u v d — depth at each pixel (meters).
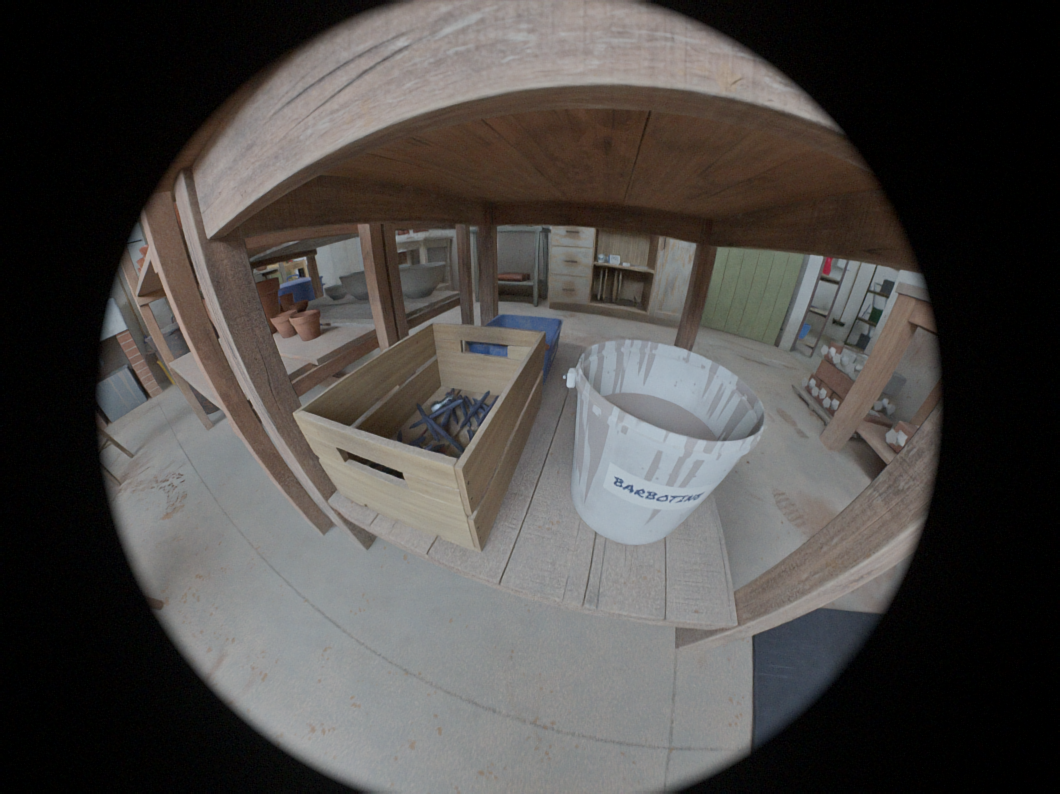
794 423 0.948
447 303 1.027
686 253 1.687
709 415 0.379
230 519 0.515
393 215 0.456
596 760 0.206
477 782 0.180
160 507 0.462
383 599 0.442
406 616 0.419
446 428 0.589
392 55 0.057
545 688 0.318
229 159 0.100
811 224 0.223
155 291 0.493
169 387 1.225
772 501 0.614
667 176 0.339
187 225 0.141
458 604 0.453
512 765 0.206
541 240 2.501
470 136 0.246
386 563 0.514
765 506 0.603
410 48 0.055
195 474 0.618
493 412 0.325
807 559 0.173
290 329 0.685
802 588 0.163
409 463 0.272
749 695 0.237
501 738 0.243
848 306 2.627
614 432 0.267
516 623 0.425
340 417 0.404
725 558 0.320
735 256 1.761
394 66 0.061
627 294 2.507
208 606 0.306
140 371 0.962
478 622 0.424
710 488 0.263
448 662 0.352
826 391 0.995
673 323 2.078
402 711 0.265
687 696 0.270
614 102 0.064
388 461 0.285
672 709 0.257
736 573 0.458
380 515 0.401
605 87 0.056
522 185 0.543
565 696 0.304
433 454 0.263
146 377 1.014
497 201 0.785
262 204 0.132
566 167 0.380
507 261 2.737
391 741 0.218
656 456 0.242
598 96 0.062
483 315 1.049
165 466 0.610
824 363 1.015
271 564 0.446
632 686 0.305
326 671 0.292
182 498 0.519
